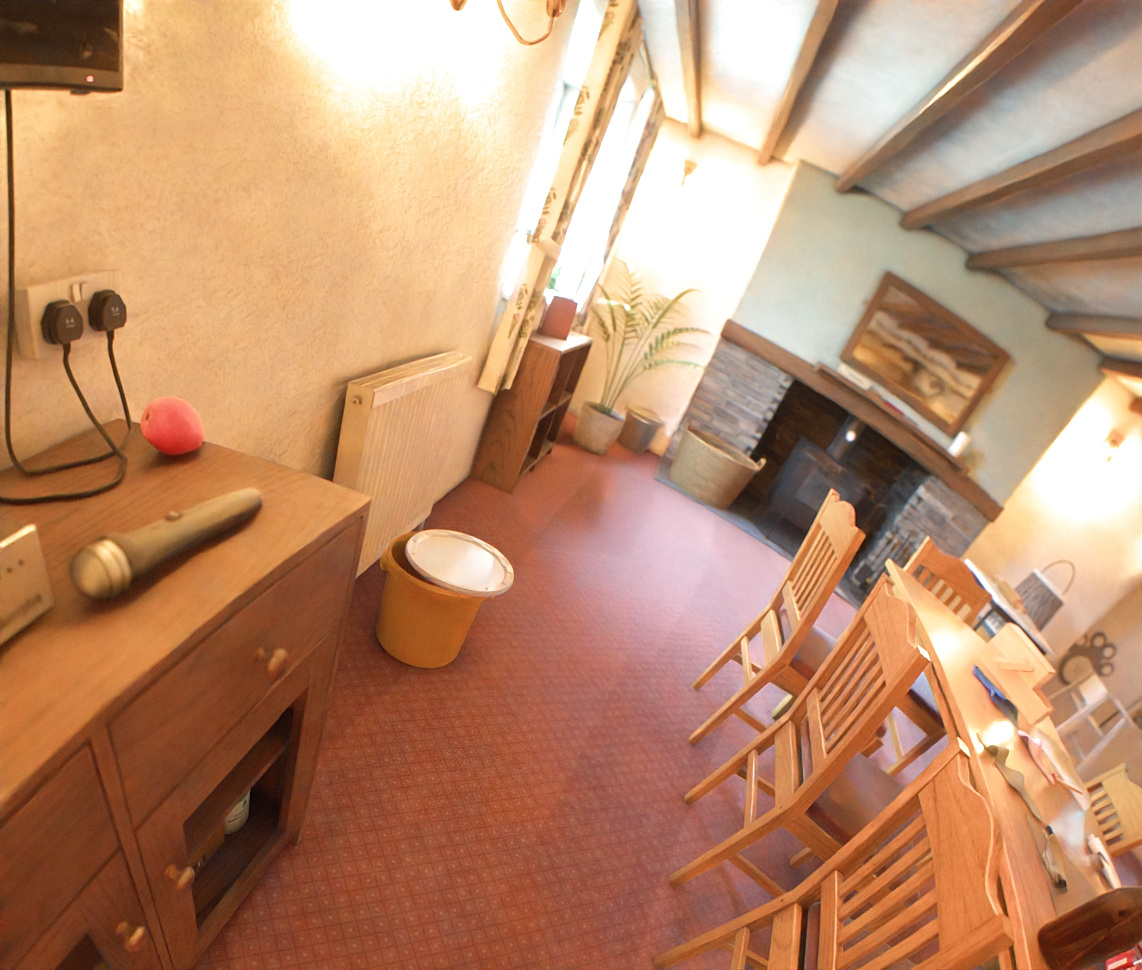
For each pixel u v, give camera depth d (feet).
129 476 1.937
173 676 1.535
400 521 5.445
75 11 0.633
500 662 5.535
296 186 2.005
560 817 4.620
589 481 8.672
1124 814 2.444
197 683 1.675
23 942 1.550
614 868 4.421
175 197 1.620
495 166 3.040
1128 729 5.980
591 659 5.789
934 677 2.974
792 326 6.397
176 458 2.040
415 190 2.650
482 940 3.993
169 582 1.594
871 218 4.003
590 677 5.624
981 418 4.991
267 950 3.814
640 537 7.748
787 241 5.259
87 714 1.313
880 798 3.179
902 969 2.474
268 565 1.677
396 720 4.956
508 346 5.213
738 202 5.506
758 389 7.772
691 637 6.417
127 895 2.044
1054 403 3.772
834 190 4.049
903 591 3.517
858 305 5.279
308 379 3.294
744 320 6.897
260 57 1.253
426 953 3.908
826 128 2.792
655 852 4.554
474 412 6.463
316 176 2.032
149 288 1.903
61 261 1.504
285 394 3.209
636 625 6.314
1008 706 2.807
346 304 3.047
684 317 7.967
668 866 4.495
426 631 4.919
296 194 2.050
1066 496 4.749
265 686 2.140
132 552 1.440
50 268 1.493
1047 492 5.024
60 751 1.273
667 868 4.483
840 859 2.429
